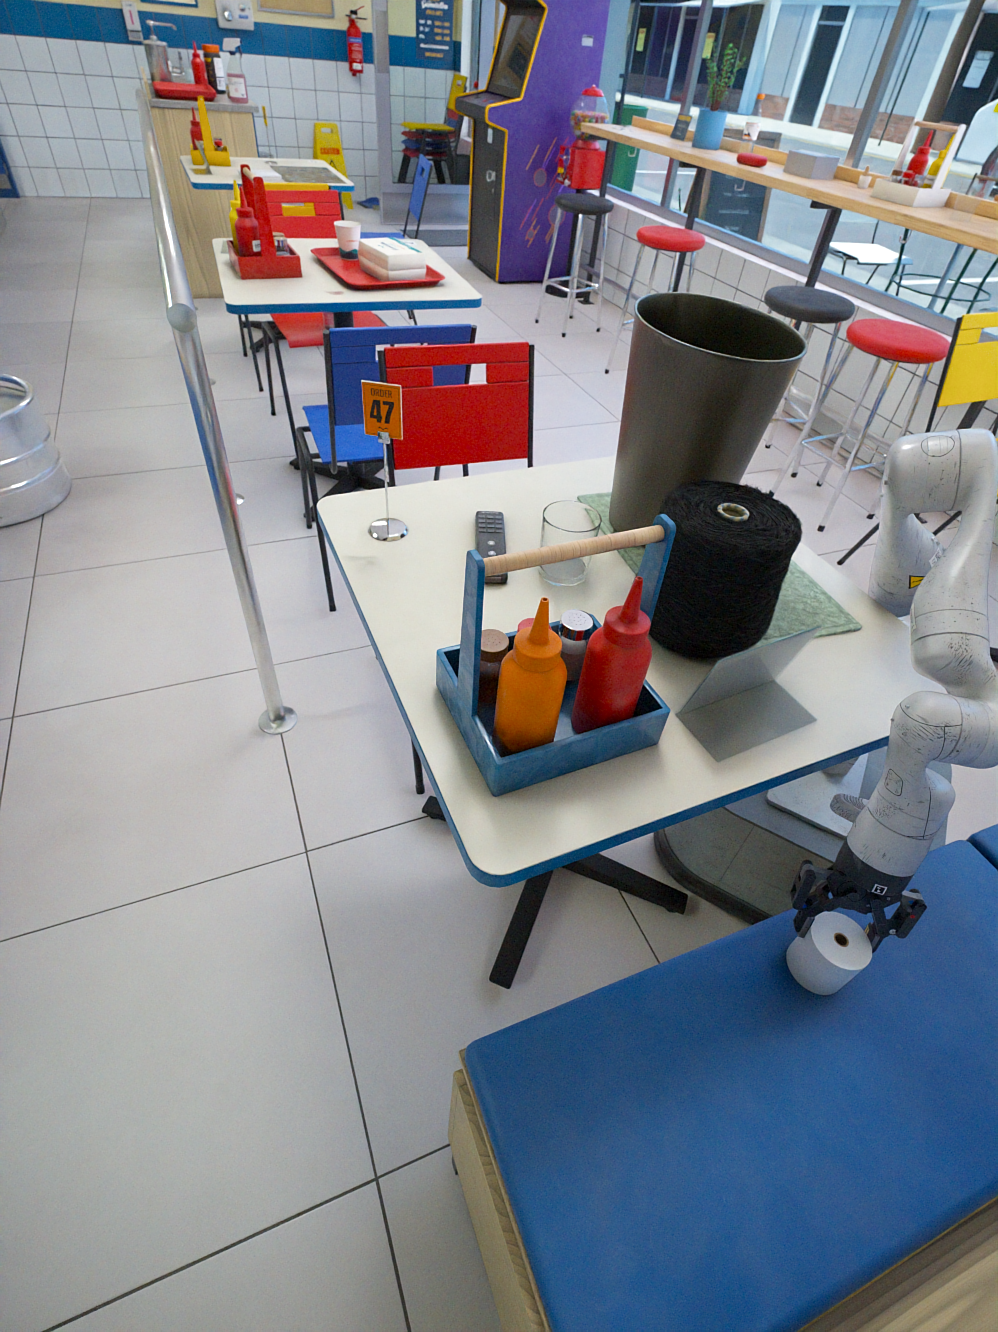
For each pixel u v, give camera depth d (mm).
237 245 1884
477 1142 738
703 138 3266
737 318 925
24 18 4931
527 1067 747
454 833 639
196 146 3045
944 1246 702
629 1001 807
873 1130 728
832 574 990
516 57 4086
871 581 961
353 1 5525
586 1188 672
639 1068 755
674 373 804
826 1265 643
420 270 1902
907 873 722
